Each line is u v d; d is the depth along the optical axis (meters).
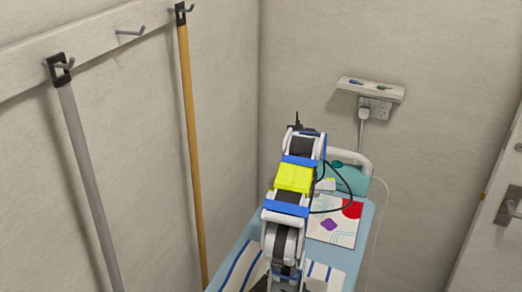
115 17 0.767
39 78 0.643
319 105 1.536
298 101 1.564
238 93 1.427
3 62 0.582
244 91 1.473
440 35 1.249
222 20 1.198
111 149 0.869
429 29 1.253
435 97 1.349
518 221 1.184
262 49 1.515
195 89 1.142
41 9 0.639
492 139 1.343
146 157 0.996
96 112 0.803
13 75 0.601
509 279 1.294
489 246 1.262
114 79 0.829
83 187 0.816
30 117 0.665
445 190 1.503
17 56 0.600
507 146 1.089
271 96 1.601
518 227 1.193
